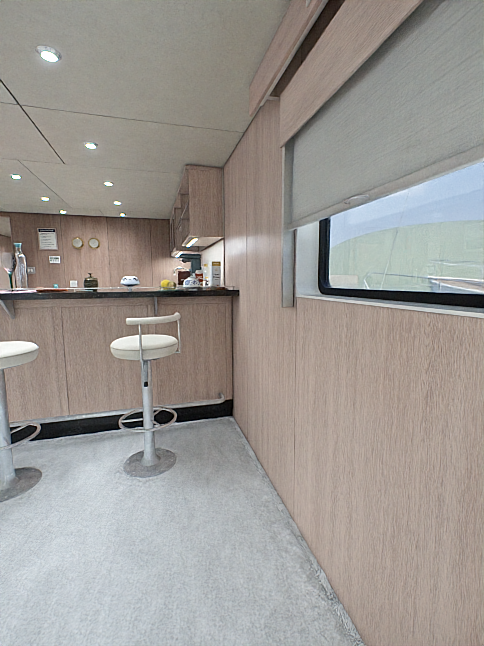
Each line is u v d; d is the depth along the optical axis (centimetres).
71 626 104.3
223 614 106.8
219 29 114.1
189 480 175.5
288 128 118.7
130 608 109.2
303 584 116.6
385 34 70.4
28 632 103.1
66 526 144.9
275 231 152.0
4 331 205.6
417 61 68.2
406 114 71.0
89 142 204.2
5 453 170.4
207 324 238.1
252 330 194.2
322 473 117.9
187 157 229.9
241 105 162.4
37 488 171.3
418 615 77.1
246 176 193.1
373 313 86.7
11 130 190.3
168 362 234.2
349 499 101.9
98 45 121.9
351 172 90.4
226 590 114.6
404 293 88.0
